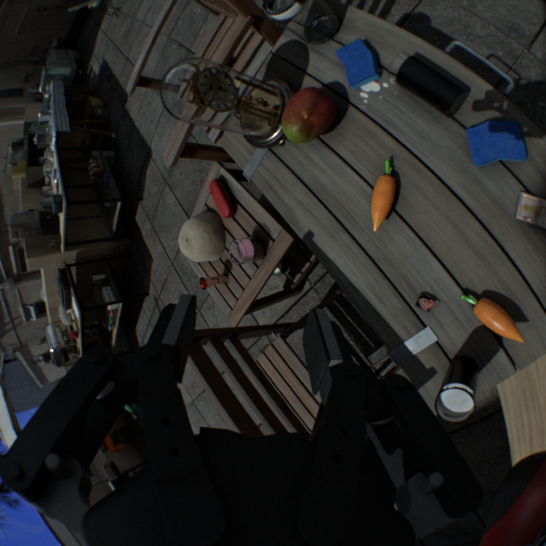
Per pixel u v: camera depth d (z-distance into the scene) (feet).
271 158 2.228
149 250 7.991
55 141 7.291
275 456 0.213
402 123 1.501
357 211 1.841
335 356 0.343
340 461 0.203
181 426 0.204
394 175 1.620
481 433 2.865
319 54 1.723
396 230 1.689
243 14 1.637
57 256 7.103
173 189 6.519
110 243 8.363
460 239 1.432
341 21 1.527
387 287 1.801
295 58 1.858
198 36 5.000
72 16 12.278
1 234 14.651
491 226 1.294
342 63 1.635
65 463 0.171
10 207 13.894
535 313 1.177
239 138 2.418
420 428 0.249
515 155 1.051
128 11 7.530
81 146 9.829
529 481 0.655
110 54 8.851
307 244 2.166
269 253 2.884
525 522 0.486
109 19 9.143
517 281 1.237
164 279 7.637
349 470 0.190
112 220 8.003
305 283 4.446
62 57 11.036
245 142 2.379
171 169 6.459
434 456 0.217
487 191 1.269
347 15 1.481
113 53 8.593
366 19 1.409
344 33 1.548
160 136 6.591
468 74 1.136
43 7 9.078
